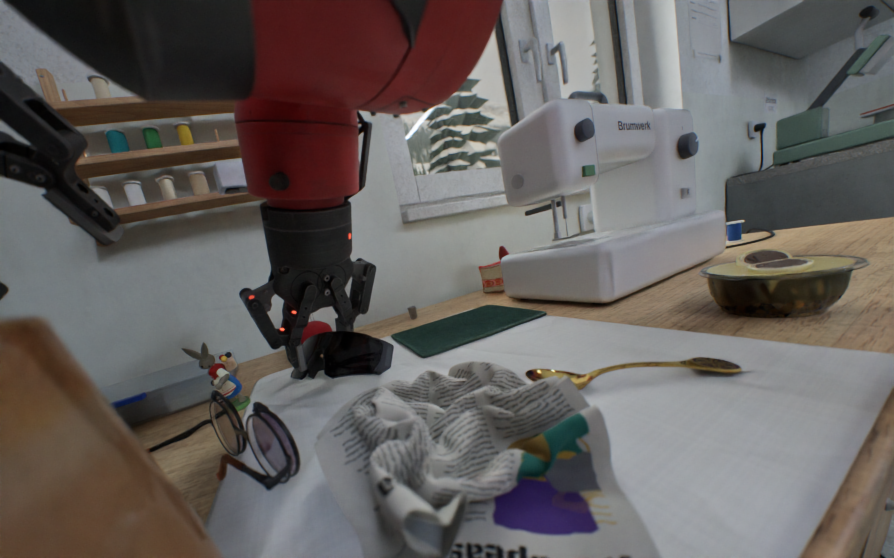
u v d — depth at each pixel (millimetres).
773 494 88
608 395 168
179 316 498
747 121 1228
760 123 1212
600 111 345
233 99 93
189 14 57
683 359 183
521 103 860
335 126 165
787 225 1050
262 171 170
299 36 74
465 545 100
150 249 471
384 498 77
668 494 100
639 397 158
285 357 466
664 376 171
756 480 95
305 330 426
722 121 1134
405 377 274
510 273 460
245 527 133
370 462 91
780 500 86
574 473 119
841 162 895
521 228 762
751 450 106
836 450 96
